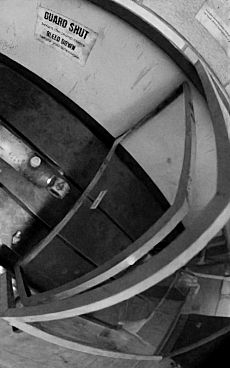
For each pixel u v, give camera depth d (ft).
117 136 2.078
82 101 2.227
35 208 1.789
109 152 2.022
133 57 1.142
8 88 2.471
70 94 2.324
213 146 0.674
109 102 1.829
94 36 1.334
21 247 1.595
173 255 0.209
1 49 2.715
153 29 0.704
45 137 2.153
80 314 0.347
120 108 1.735
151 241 0.407
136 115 1.575
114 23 1.034
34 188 1.885
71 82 2.135
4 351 1.883
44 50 2.054
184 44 0.638
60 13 1.397
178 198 0.398
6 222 1.718
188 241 0.186
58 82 2.338
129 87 1.429
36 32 1.885
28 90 2.466
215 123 0.267
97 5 1.008
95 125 2.360
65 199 1.830
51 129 2.203
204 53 0.471
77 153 2.072
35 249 1.529
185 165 0.458
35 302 0.649
